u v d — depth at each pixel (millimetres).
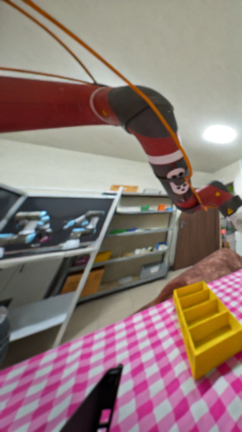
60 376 240
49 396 213
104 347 291
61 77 261
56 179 2442
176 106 1866
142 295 1946
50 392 218
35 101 221
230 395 197
